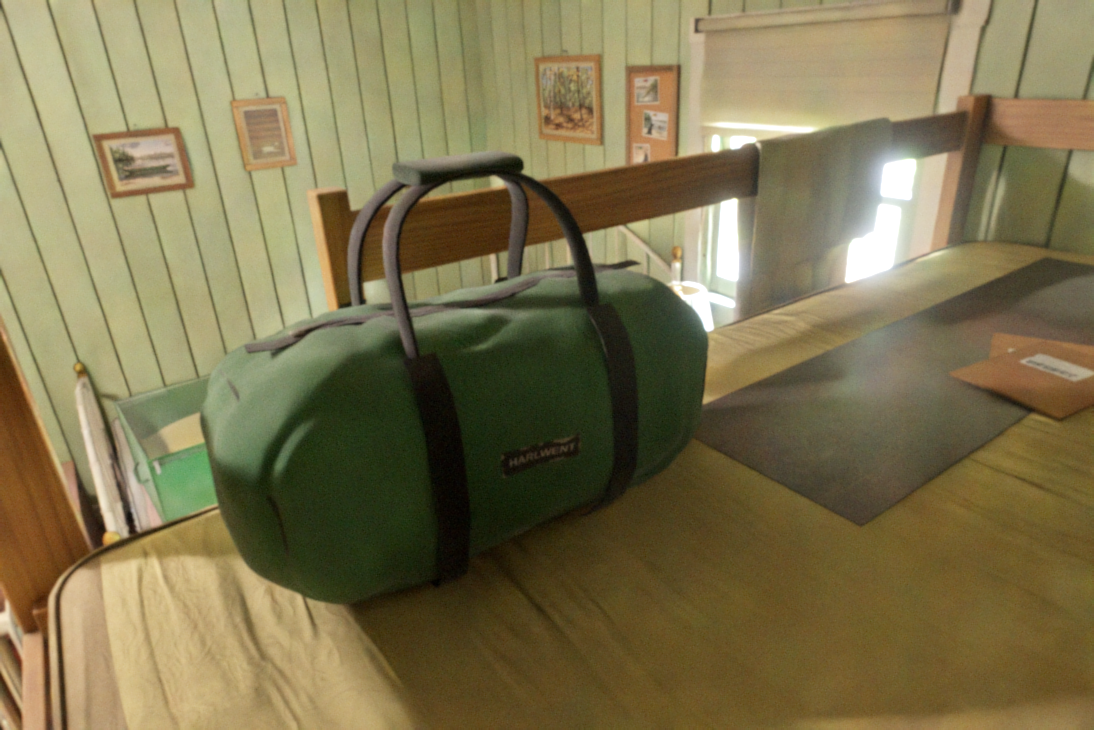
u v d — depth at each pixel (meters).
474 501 0.568
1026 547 0.641
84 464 2.916
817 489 0.736
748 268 1.337
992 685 0.507
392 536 0.553
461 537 0.580
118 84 2.581
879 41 1.772
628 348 0.601
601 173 1.030
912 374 0.974
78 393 2.291
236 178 2.911
